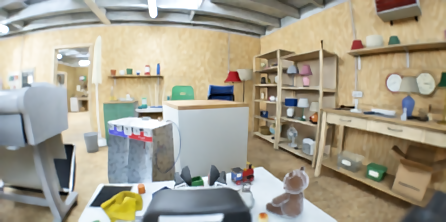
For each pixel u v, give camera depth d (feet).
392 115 3.814
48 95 2.259
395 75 3.962
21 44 5.913
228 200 0.230
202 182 2.470
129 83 9.765
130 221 1.554
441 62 2.342
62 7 5.327
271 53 10.000
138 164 3.426
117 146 3.571
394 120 3.054
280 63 8.787
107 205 1.626
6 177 2.074
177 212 0.195
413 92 2.741
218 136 4.992
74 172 3.920
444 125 1.899
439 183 2.211
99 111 9.135
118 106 8.326
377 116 3.654
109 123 3.274
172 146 3.675
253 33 12.671
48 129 2.227
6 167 2.106
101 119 9.229
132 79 9.814
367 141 5.231
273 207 1.853
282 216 1.767
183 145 4.371
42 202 2.144
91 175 5.063
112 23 8.780
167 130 3.466
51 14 6.056
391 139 4.234
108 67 9.101
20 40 5.811
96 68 7.975
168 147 3.506
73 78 21.189
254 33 12.704
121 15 8.284
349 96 6.110
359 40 4.973
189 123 4.420
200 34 11.164
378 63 4.680
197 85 11.496
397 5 2.886
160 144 3.206
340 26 6.138
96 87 8.276
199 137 4.630
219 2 8.516
